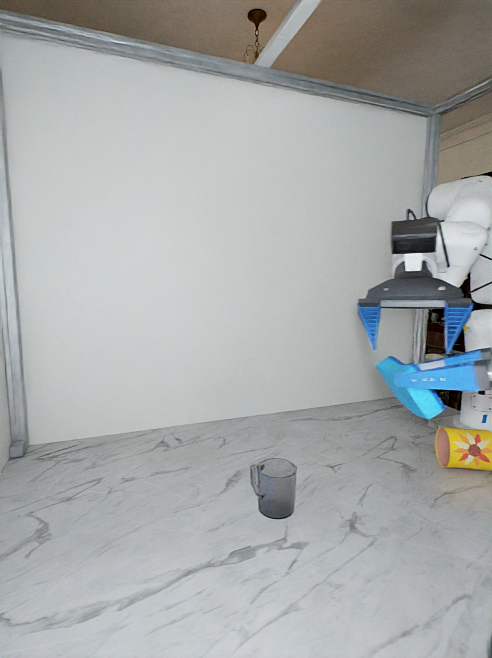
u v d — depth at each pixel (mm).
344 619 453
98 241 912
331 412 1153
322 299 1154
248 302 1070
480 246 658
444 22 2492
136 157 919
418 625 446
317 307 1152
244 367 1090
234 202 1019
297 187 1079
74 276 903
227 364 1071
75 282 906
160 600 478
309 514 654
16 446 851
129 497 702
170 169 951
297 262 1109
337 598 483
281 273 1095
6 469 801
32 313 882
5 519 636
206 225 1000
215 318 1041
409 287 612
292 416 1117
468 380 378
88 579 511
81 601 476
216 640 426
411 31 2585
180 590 494
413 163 1211
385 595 488
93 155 886
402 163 1196
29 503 681
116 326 952
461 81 3234
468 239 654
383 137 1159
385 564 541
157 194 947
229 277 1041
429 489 734
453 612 463
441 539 593
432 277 618
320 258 1134
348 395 1234
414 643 424
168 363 1010
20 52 812
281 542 584
